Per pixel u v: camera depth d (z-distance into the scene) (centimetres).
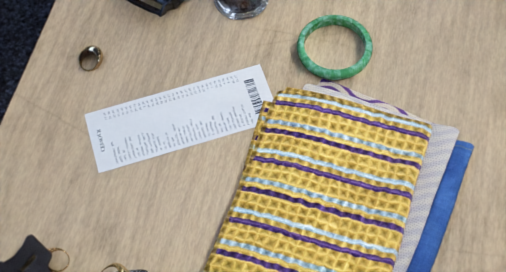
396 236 64.2
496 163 69.2
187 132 71.4
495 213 67.0
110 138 71.3
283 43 75.8
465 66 74.0
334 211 65.6
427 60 74.4
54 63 75.4
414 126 69.2
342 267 63.3
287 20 77.0
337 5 77.7
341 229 64.9
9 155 70.9
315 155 68.1
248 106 72.5
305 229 64.9
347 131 69.1
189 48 75.8
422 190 66.6
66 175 69.8
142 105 72.9
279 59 74.9
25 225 67.7
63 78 74.6
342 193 66.4
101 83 74.2
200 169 69.7
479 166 69.1
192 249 66.2
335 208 65.7
